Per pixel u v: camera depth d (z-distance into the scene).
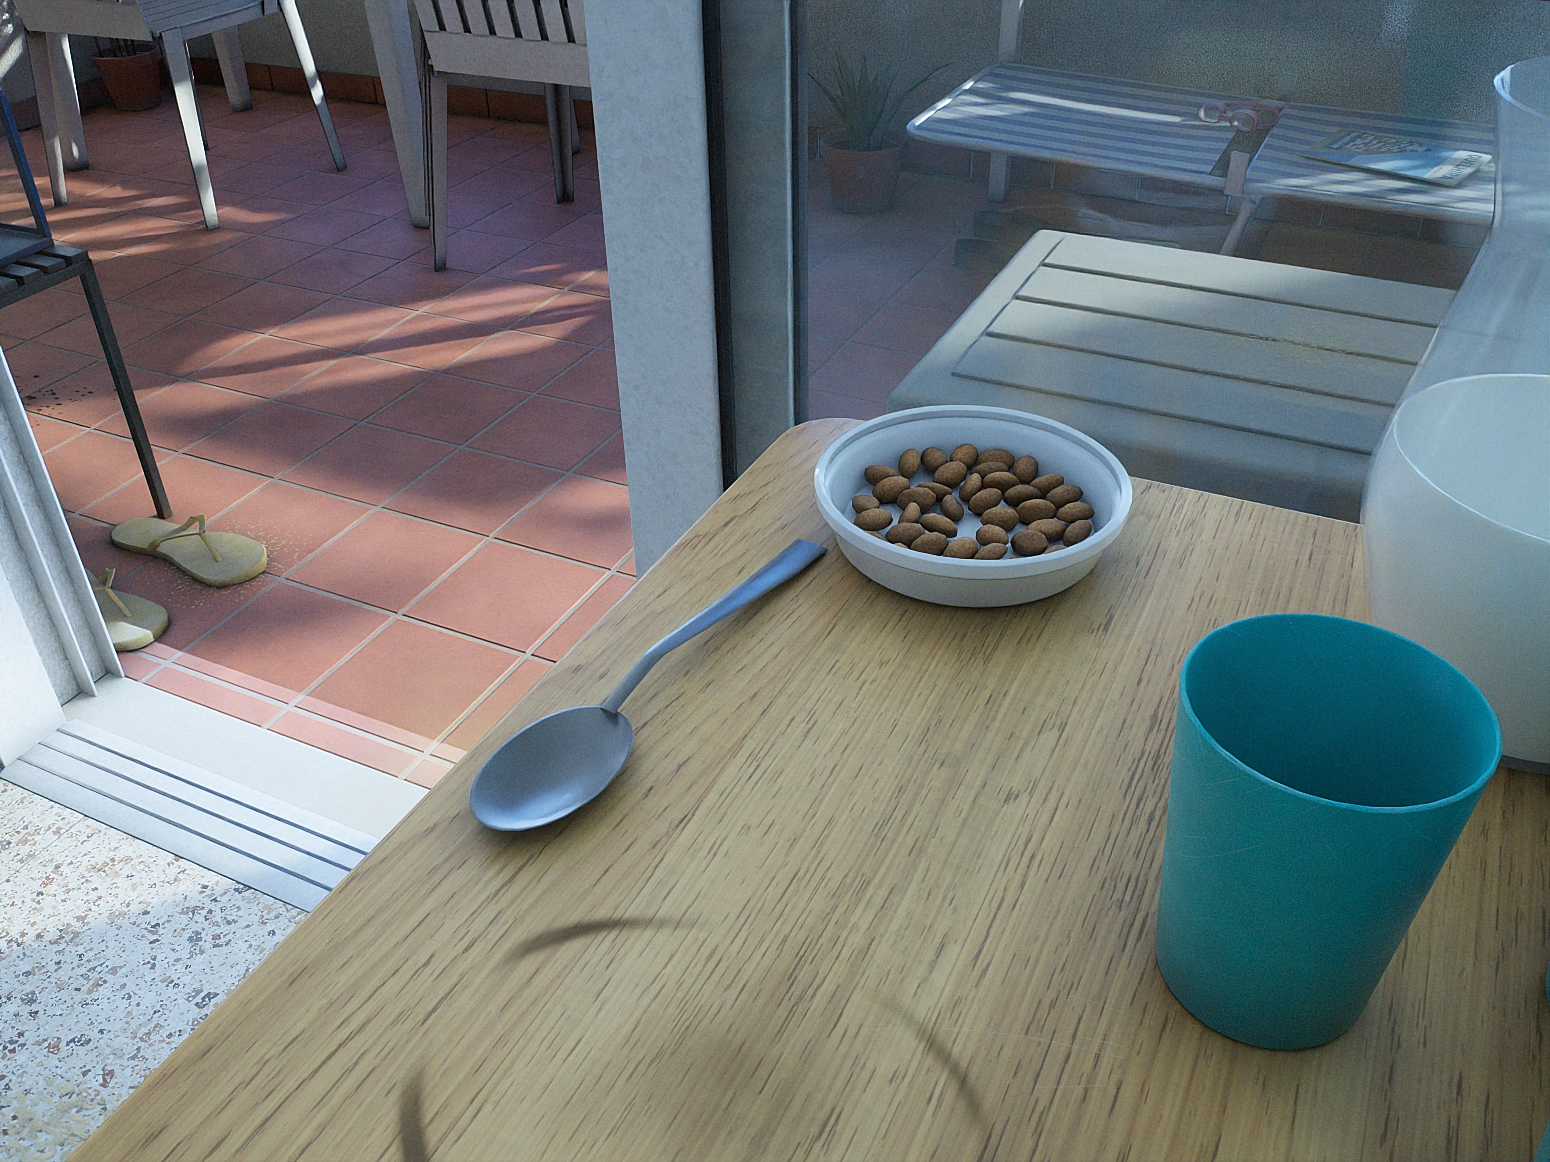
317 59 3.917
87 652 1.638
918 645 0.483
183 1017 1.238
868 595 0.510
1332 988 0.320
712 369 0.779
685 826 0.409
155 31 2.819
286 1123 0.326
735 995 0.357
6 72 3.677
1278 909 0.305
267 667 1.678
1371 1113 0.324
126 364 2.437
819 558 0.531
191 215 3.114
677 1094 0.332
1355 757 0.347
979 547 0.525
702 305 0.756
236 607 1.788
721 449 0.815
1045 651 0.479
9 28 3.653
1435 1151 0.315
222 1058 0.342
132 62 3.807
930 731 0.444
